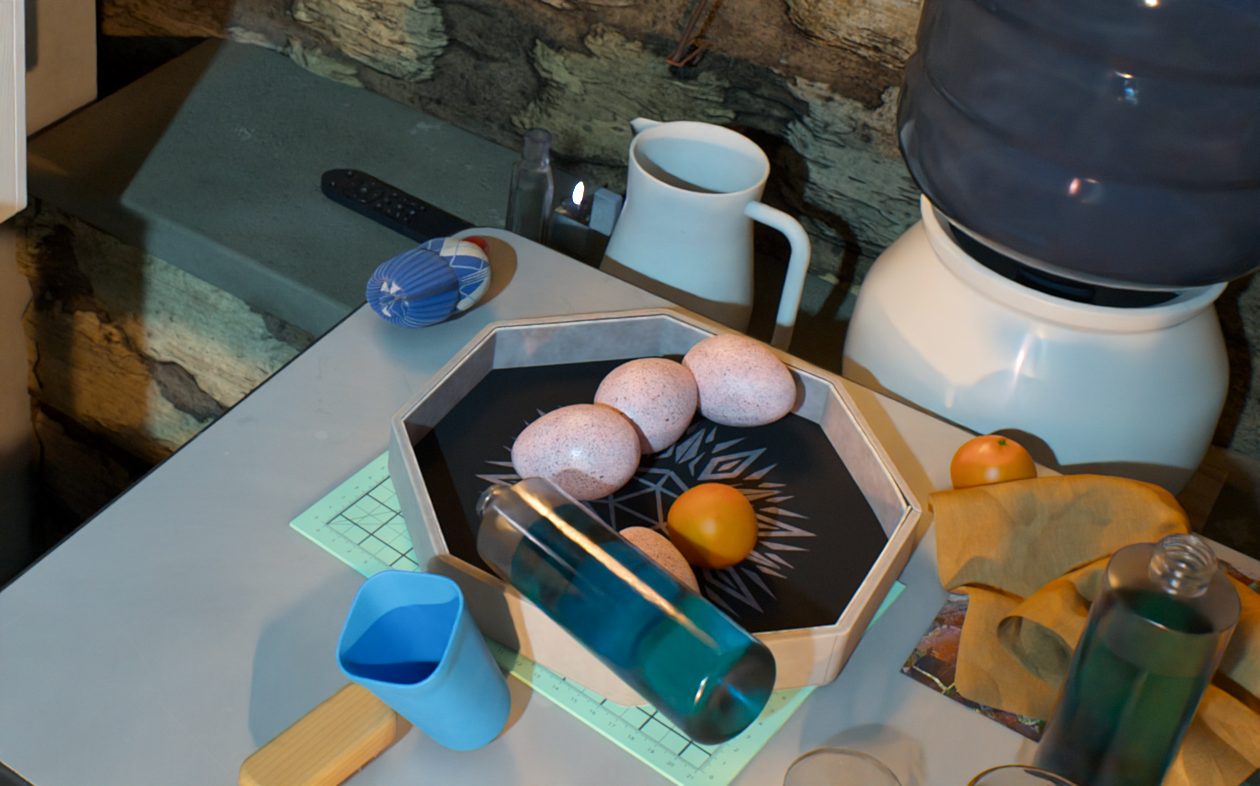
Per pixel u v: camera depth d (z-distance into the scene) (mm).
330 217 1775
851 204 1656
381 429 1257
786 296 1471
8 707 1050
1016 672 1091
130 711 1051
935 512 1156
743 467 1226
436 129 1913
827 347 1640
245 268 1718
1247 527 1472
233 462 1224
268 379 1296
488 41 1847
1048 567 1149
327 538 1166
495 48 1846
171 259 1778
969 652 1094
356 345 1330
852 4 1570
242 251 1725
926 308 1328
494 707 1015
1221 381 1314
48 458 2062
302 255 1723
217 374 1803
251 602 1123
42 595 1121
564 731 1051
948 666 1101
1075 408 1272
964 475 1195
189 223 1758
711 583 1138
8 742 1030
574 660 1068
